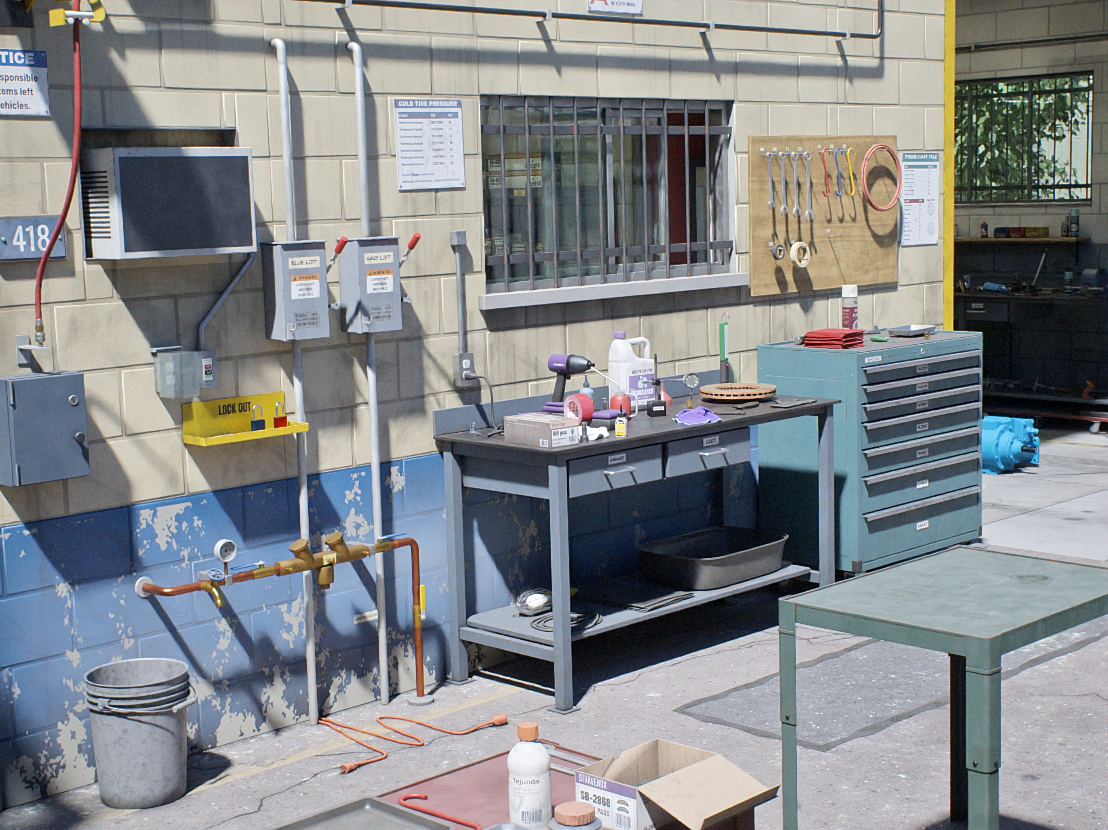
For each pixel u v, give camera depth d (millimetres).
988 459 9965
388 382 5829
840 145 7490
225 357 5364
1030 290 11647
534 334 6296
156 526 5230
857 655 6290
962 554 4058
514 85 6136
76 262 4981
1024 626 3397
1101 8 11709
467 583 6155
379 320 5640
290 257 5373
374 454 5738
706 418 6118
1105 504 9012
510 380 6228
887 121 7750
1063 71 11953
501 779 2721
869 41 7609
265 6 5370
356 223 5685
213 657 5411
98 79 4989
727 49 6941
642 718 5618
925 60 7926
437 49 5873
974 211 12565
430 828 2500
